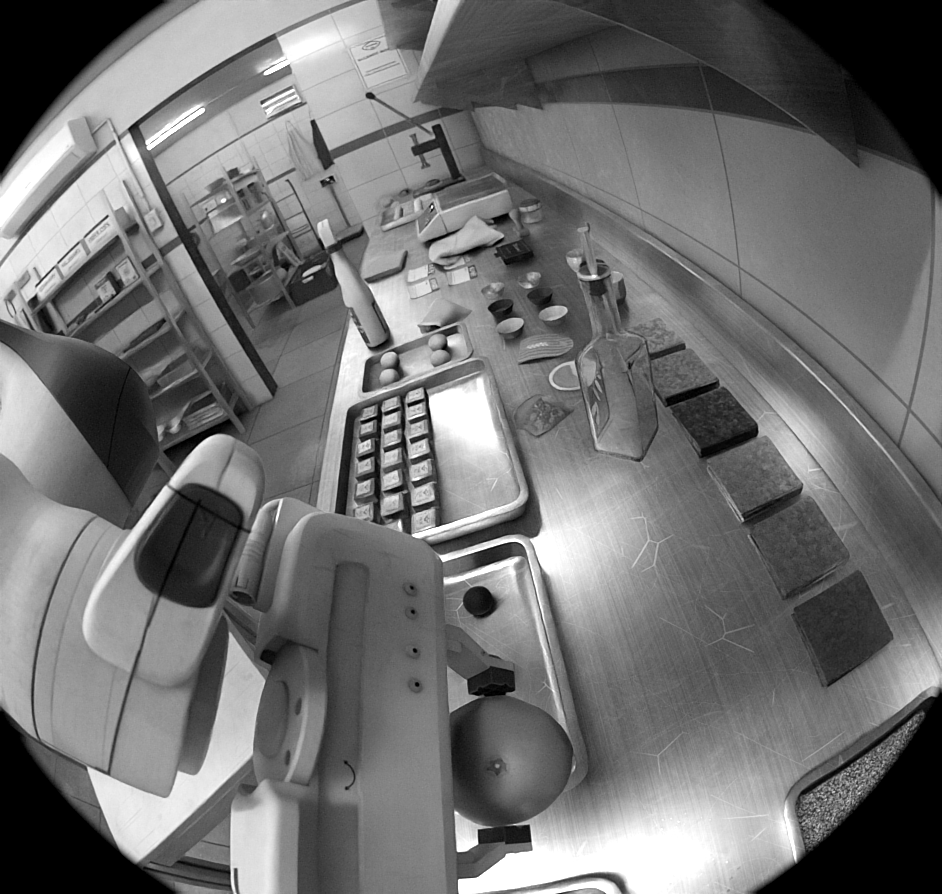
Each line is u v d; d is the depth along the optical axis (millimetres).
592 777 302
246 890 84
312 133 5230
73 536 101
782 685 292
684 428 524
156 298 2215
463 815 171
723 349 598
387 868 108
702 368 578
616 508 494
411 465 651
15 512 91
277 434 2666
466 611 460
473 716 196
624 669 365
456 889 112
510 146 1573
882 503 311
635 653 372
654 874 216
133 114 1706
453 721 197
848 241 278
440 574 223
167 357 2732
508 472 582
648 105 505
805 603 319
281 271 4606
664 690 337
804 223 331
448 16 244
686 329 678
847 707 245
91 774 396
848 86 171
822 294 351
